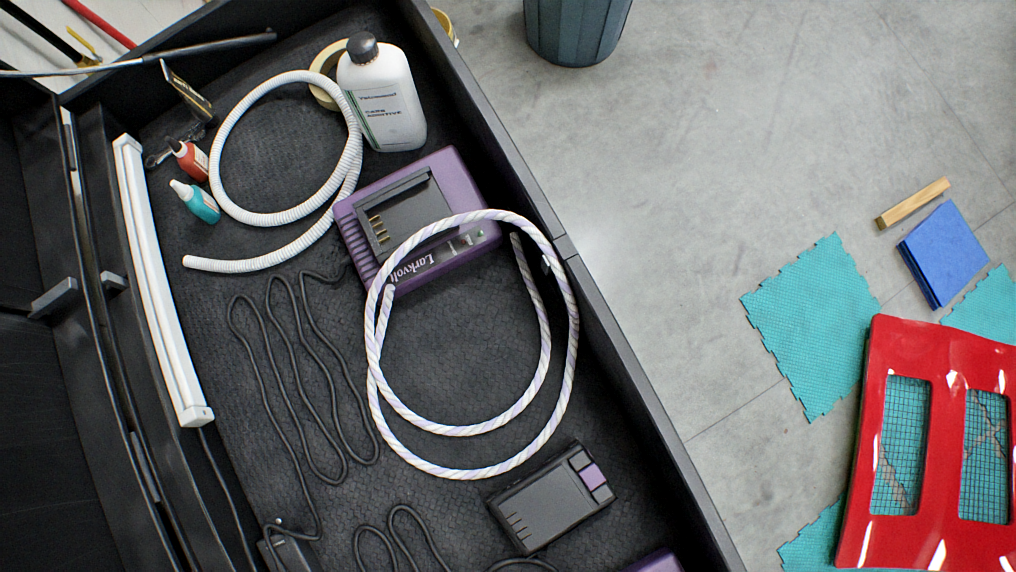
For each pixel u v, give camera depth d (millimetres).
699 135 2290
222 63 697
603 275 2159
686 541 578
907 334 2019
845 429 2012
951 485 1872
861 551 1817
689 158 2266
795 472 1981
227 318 630
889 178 2256
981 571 1813
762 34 2424
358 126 646
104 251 554
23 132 553
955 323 2089
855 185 2245
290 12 685
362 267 603
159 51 601
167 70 561
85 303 499
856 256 2171
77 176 726
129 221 580
